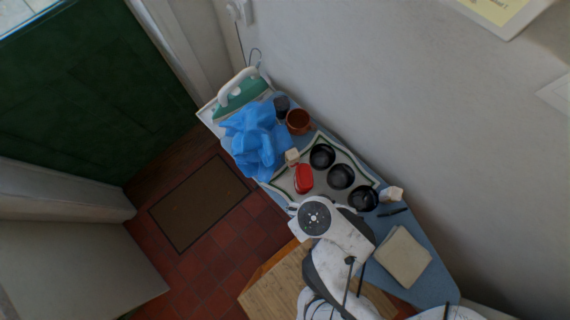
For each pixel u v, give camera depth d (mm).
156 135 1630
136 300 1216
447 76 446
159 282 1495
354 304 429
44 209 1056
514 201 534
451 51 409
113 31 983
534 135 405
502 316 713
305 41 689
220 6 932
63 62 931
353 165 868
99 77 1086
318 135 904
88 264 1141
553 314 724
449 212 755
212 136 1858
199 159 1807
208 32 1052
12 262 861
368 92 641
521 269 687
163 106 1504
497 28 270
